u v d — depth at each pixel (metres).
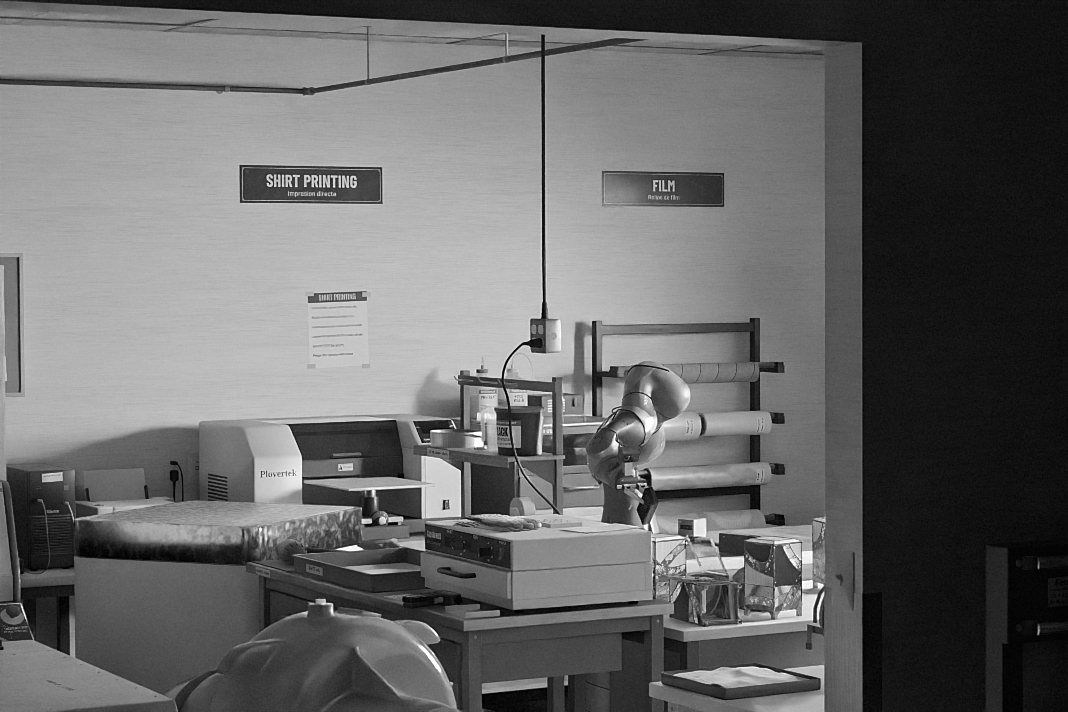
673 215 10.689
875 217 4.671
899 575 4.720
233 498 9.251
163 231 9.568
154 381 9.567
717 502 10.838
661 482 10.357
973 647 4.812
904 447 4.718
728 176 10.820
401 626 5.915
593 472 8.122
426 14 4.204
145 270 9.537
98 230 9.442
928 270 4.734
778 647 7.897
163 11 4.020
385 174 10.020
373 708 5.630
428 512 9.423
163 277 9.573
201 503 8.690
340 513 8.376
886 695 4.713
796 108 10.985
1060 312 4.895
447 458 7.528
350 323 9.961
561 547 6.625
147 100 9.523
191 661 7.982
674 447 10.723
